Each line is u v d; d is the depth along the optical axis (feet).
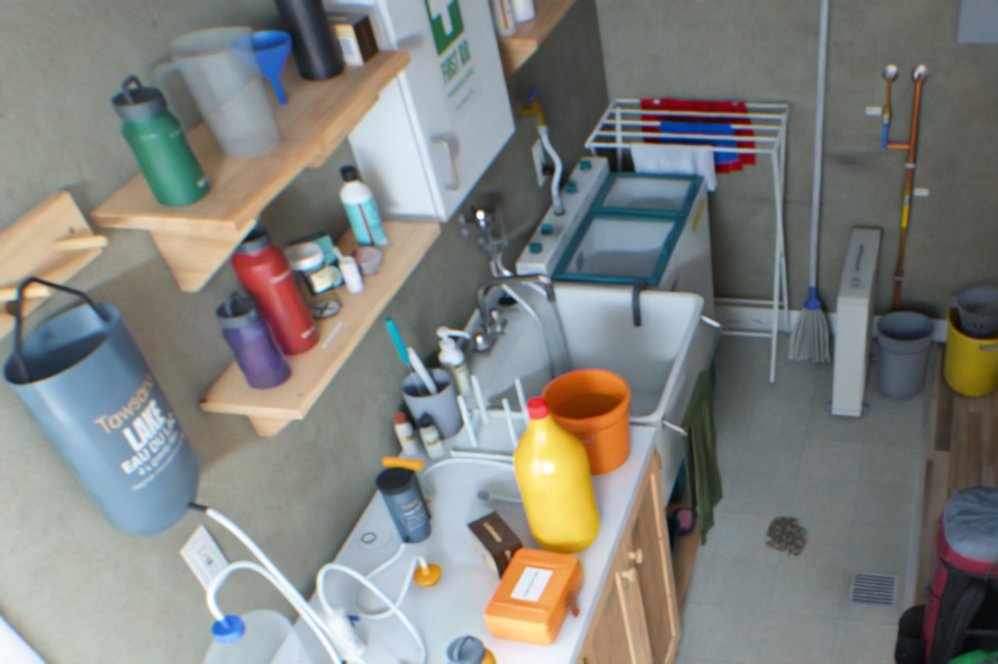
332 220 6.477
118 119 4.689
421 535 6.914
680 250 9.920
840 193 12.011
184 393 5.328
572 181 10.350
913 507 11.215
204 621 5.699
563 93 10.199
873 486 11.475
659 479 8.081
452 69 6.735
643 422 7.768
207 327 5.444
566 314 9.275
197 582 5.603
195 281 5.138
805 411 12.443
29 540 4.473
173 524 4.926
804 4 10.483
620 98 11.589
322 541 6.796
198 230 4.541
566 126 10.390
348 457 6.996
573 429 6.974
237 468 5.829
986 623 8.658
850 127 11.385
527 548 6.882
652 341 9.326
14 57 4.127
